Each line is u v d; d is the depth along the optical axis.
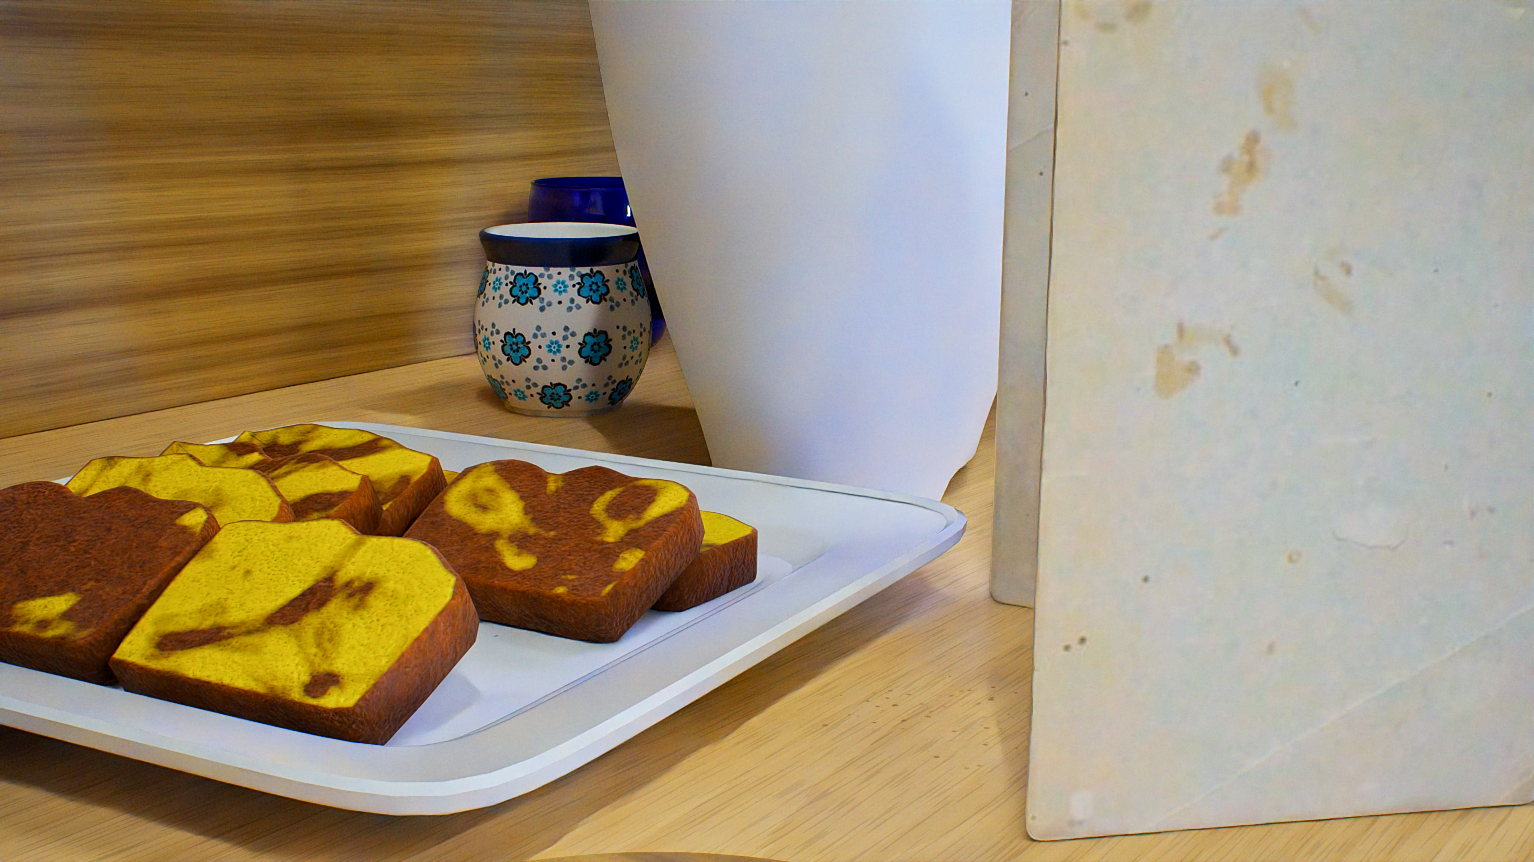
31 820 0.453
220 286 0.961
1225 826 0.456
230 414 0.934
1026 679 0.560
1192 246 0.423
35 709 0.454
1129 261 0.421
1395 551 0.450
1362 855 0.442
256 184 0.971
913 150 0.664
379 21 1.025
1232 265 0.426
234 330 0.972
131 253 0.915
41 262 0.875
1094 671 0.440
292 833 0.447
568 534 0.587
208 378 0.962
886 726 0.521
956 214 0.687
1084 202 0.416
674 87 0.669
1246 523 0.440
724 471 0.710
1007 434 0.623
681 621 0.589
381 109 1.034
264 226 0.979
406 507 0.627
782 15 0.639
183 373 0.949
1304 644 0.450
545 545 0.585
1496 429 0.448
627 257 0.930
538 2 1.125
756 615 0.549
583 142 1.174
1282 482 0.440
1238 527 0.440
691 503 0.590
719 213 0.680
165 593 0.519
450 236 1.090
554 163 1.155
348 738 0.471
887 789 0.477
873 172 0.663
